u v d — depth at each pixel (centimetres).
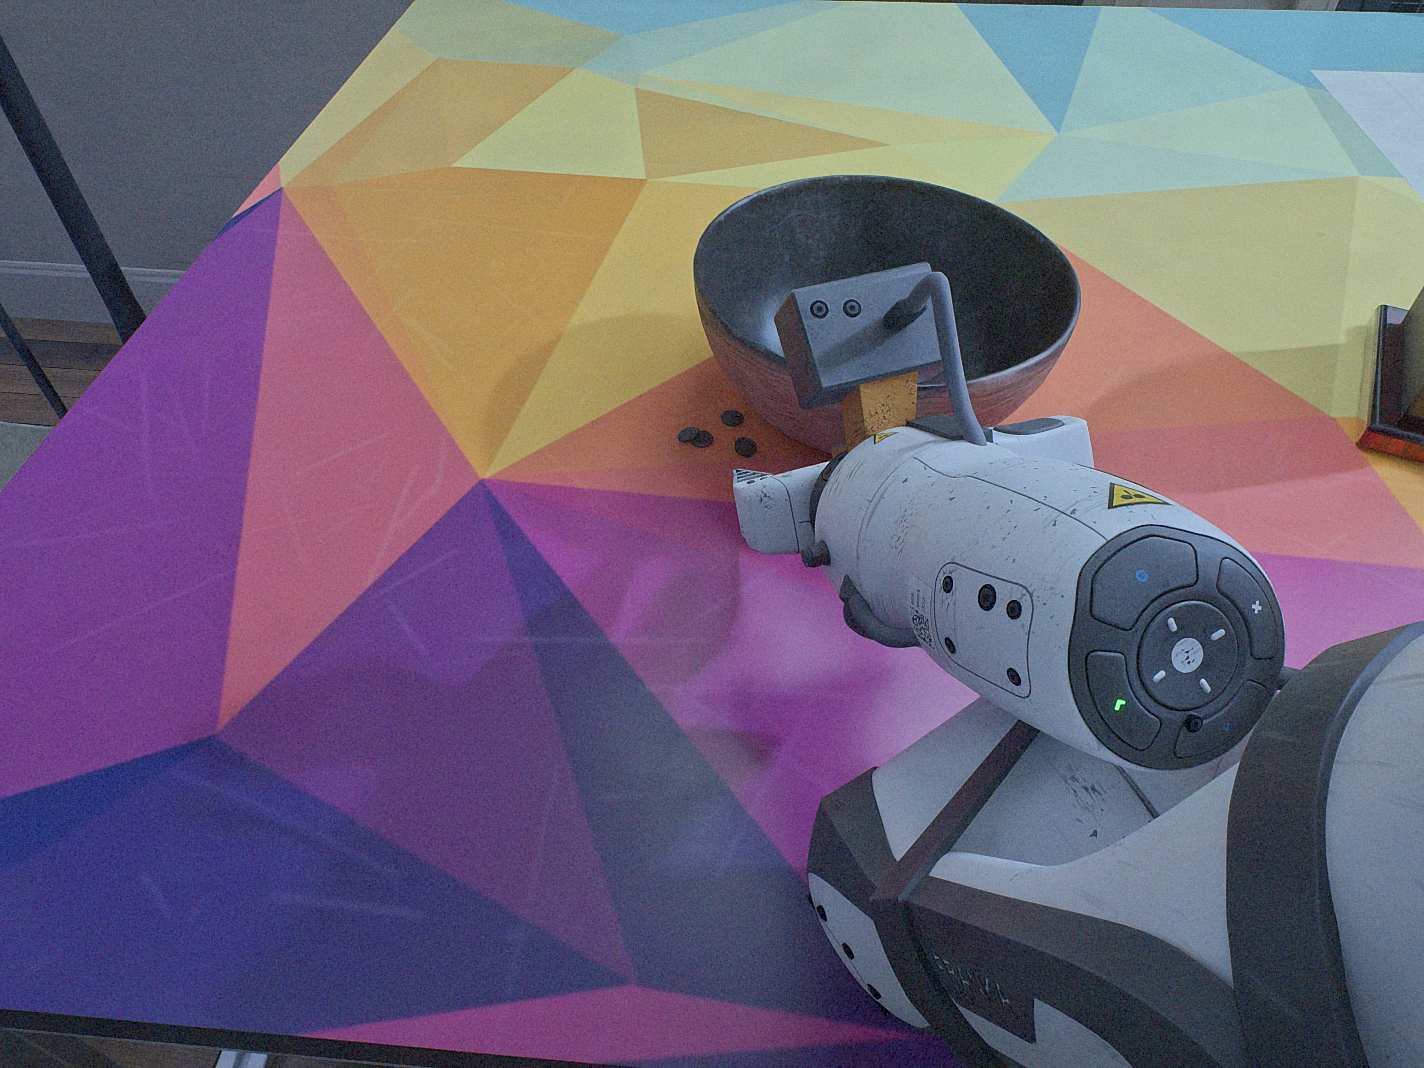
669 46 118.4
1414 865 14.6
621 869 46.5
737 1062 40.6
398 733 51.8
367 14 165.6
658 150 99.1
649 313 78.8
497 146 100.0
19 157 193.5
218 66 175.2
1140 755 27.6
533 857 46.9
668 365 74.0
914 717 52.2
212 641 56.1
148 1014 42.1
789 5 128.0
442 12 127.2
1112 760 27.9
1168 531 27.6
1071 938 20.3
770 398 59.0
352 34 168.3
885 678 54.0
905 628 36.1
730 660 54.9
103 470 66.3
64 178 124.9
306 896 45.7
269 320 78.5
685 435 67.6
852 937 33.4
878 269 74.3
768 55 116.2
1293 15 124.1
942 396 54.5
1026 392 58.0
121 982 43.0
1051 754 33.5
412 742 51.4
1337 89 108.1
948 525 32.6
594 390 71.9
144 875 46.4
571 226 88.6
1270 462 66.0
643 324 77.8
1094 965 19.2
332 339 76.7
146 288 211.6
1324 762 16.8
